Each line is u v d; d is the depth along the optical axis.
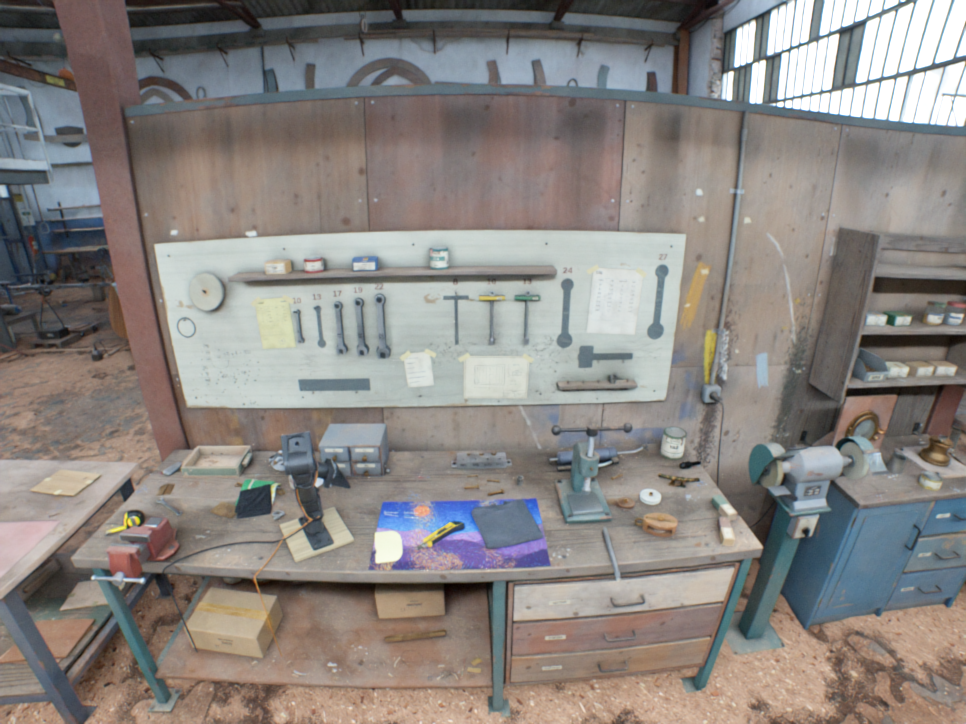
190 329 1.909
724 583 1.631
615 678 1.951
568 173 1.812
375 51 9.906
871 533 1.910
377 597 2.005
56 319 7.328
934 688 1.812
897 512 1.884
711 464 2.330
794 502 1.767
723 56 9.166
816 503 1.767
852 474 1.764
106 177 1.656
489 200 1.833
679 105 1.736
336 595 2.170
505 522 1.680
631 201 1.862
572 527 1.686
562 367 2.070
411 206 1.823
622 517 1.732
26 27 9.162
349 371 2.020
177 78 9.722
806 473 1.694
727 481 2.376
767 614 2.035
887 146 1.818
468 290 1.930
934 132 1.802
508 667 1.725
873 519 1.880
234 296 1.874
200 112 1.633
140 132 1.637
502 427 2.180
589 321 2.002
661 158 1.807
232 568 1.442
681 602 1.648
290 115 1.669
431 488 1.900
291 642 1.898
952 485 1.902
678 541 1.599
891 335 2.144
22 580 1.446
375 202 1.808
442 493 1.871
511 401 2.112
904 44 5.077
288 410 2.091
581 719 1.783
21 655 1.655
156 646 1.992
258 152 1.707
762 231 1.929
